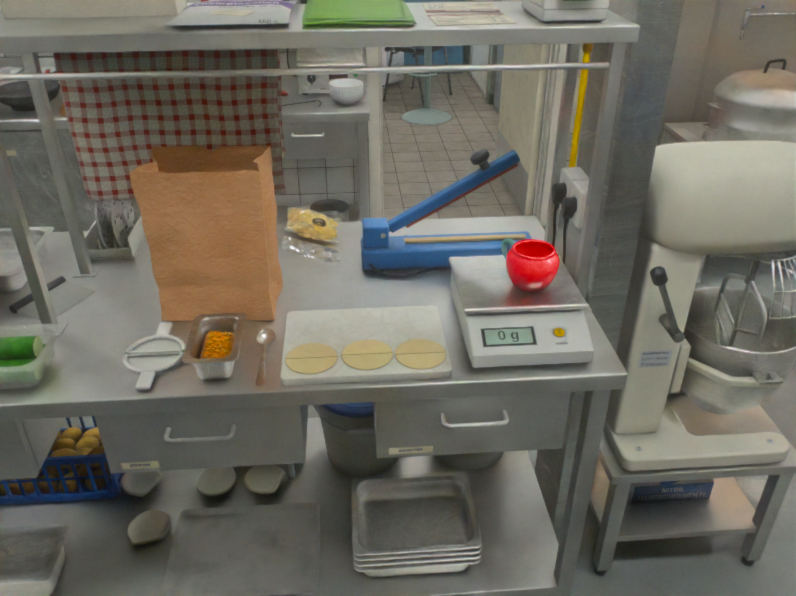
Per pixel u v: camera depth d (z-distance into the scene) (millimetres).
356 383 1393
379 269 1771
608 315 1675
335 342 1483
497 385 1407
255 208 1442
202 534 1947
